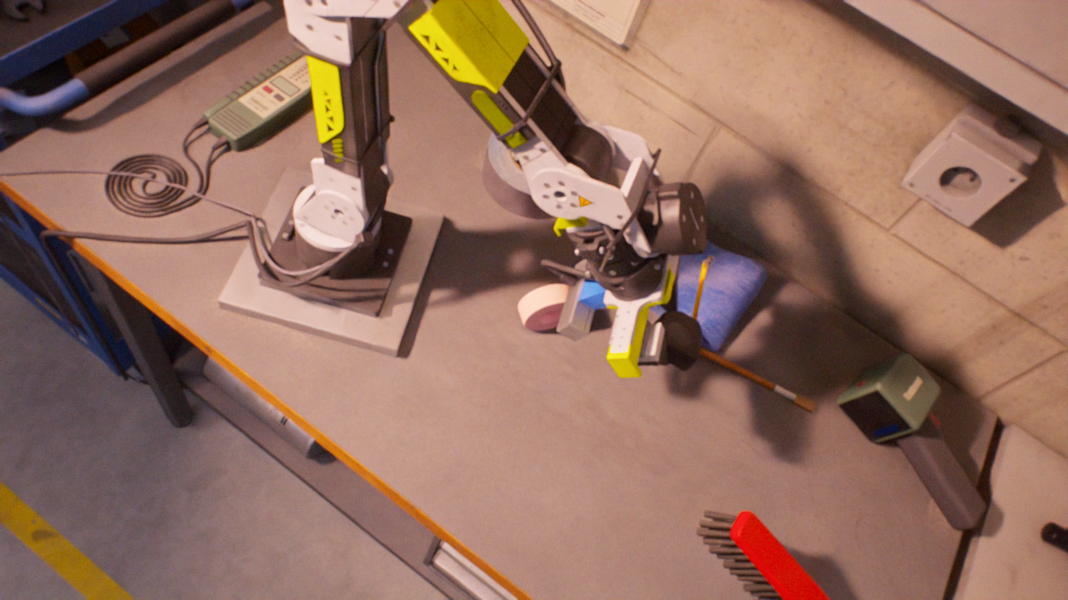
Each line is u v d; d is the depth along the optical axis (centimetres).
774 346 98.6
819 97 86.0
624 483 84.2
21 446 150.9
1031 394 96.3
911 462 91.3
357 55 60.3
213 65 102.6
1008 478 95.8
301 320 83.9
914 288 95.8
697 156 101.7
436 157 102.7
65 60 134.6
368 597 150.5
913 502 91.0
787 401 94.6
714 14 86.6
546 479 82.5
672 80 95.9
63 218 86.0
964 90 76.4
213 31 105.8
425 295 91.2
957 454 96.0
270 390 80.9
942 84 77.2
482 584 101.5
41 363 160.2
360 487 143.6
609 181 107.4
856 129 86.0
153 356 132.0
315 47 59.9
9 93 88.4
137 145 93.3
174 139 95.0
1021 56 43.9
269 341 83.8
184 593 143.8
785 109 89.5
